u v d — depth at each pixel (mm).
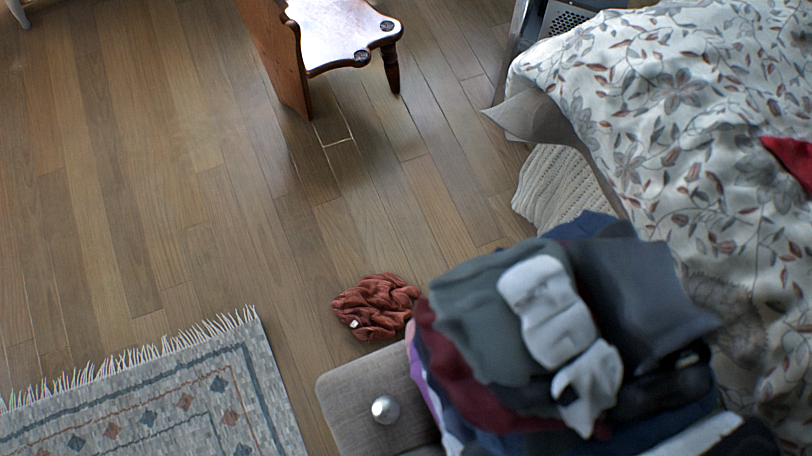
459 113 1859
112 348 1557
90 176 1746
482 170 1787
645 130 1060
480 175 1781
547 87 1217
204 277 1640
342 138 1814
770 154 998
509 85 1410
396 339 1593
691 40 1091
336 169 1775
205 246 1674
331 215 1720
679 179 1034
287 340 1583
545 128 1310
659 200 1045
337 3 1694
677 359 761
